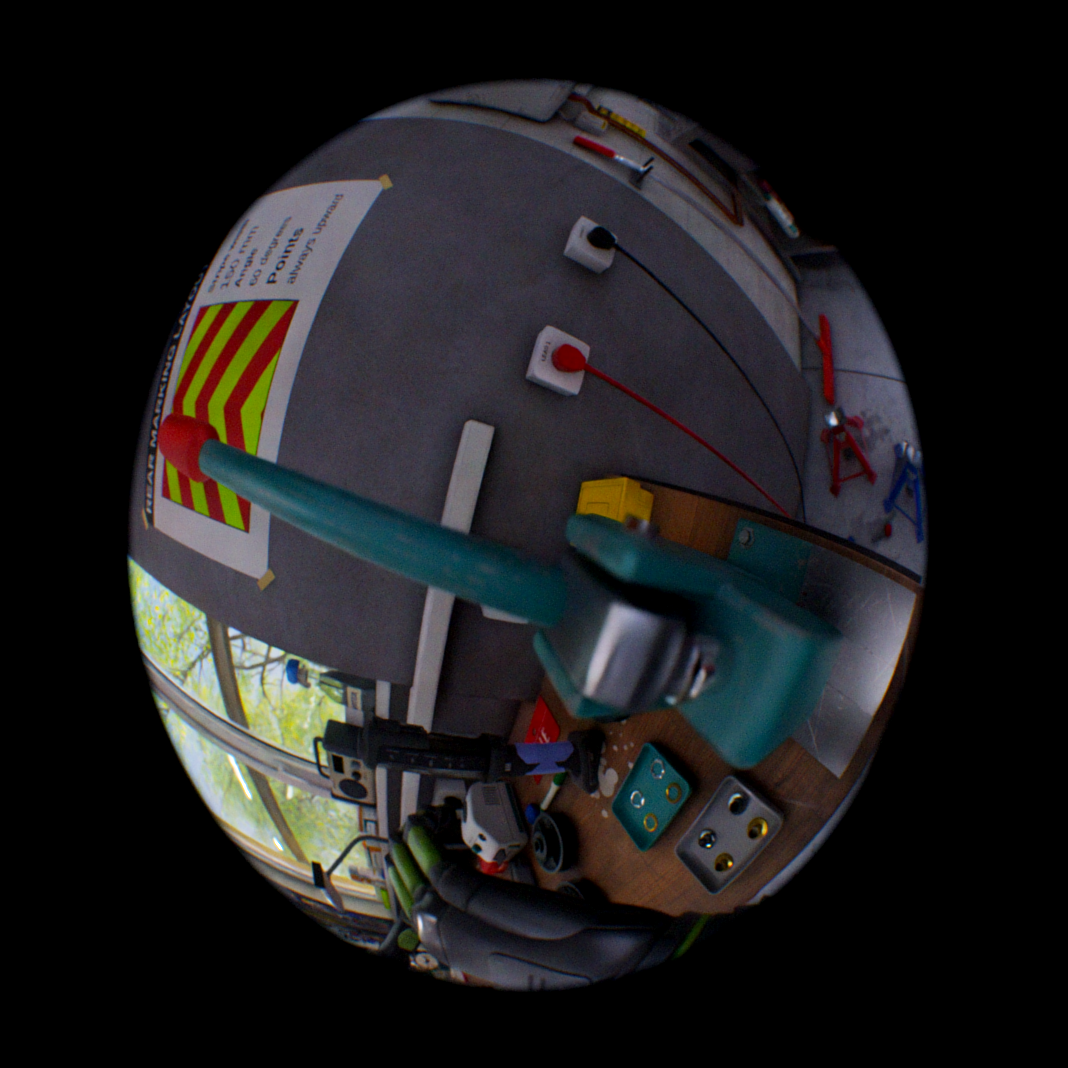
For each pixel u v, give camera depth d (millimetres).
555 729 539
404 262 381
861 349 483
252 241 226
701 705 80
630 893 238
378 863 742
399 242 366
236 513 373
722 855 163
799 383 764
